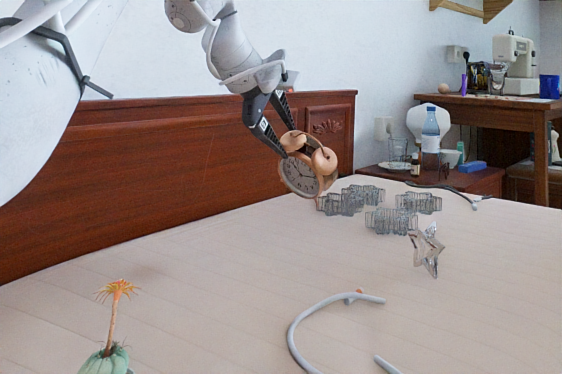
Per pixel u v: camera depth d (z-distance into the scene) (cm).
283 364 61.4
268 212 120.4
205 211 121.1
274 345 65.1
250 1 142.4
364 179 157.5
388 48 205.8
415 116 192.5
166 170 112.7
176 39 121.8
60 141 94.4
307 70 162.2
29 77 30.8
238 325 69.6
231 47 84.1
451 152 191.5
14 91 29.8
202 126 120.9
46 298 78.4
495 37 241.3
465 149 269.2
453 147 256.3
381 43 201.3
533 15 393.4
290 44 155.8
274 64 85.2
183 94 122.9
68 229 95.6
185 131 117.1
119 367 49.7
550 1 404.9
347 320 71.6
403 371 60.7
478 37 292.3
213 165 123.5
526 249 102.1
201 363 61.7
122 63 110.3
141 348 65.0
